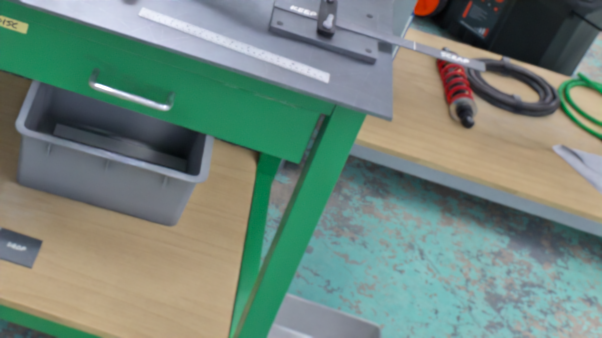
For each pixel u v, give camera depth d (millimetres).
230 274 2163
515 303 2590
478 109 2896
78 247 2124
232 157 2472
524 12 3359
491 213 2853
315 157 1657
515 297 2608
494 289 2612
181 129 2401
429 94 2900
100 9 1607
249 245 2270
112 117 2409
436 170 2655
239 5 1715
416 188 2862
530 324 2544
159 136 2418
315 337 2332
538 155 2783
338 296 2461
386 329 2414
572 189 2696
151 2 1658
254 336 1892
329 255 2565
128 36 1570
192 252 2188
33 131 2127
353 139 1624
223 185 2382
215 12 1679
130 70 1656
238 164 2456
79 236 2149
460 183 2661
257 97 1635
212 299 2096
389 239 2666
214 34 1622
